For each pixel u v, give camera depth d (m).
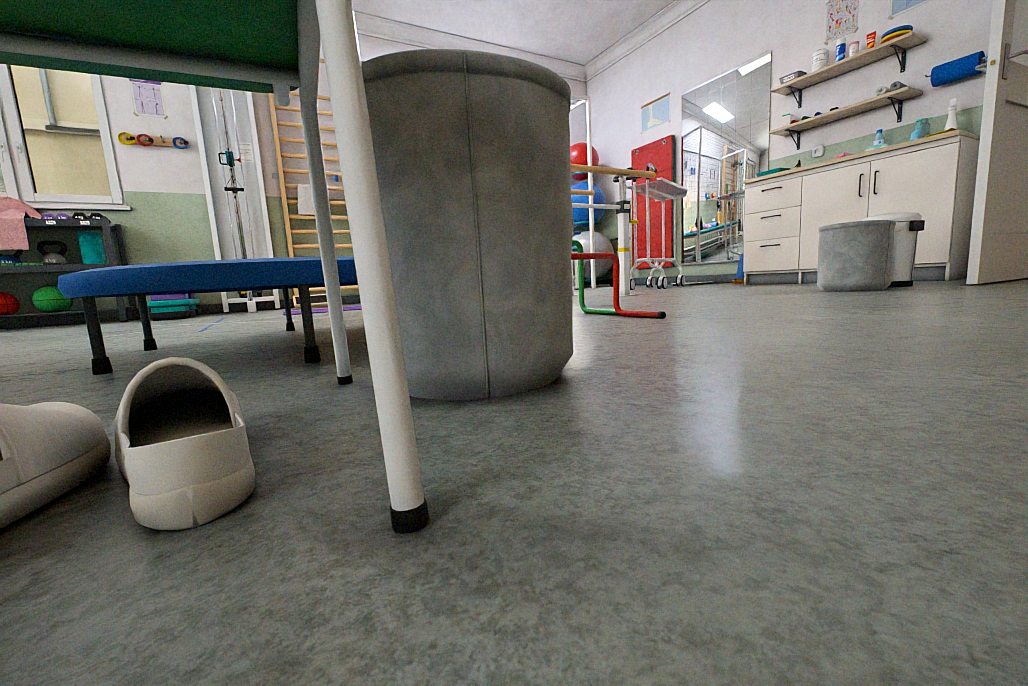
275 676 0.176
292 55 0.478
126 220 3.695
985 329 0.882
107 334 2.162
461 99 0.500
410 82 0.498
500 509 0.295
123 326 2.798
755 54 3.906
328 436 0.462
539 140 0.547
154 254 3.808
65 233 3.521
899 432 0.386
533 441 0.415
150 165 3.736
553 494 0.311
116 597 0.229
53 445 0.345
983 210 2.049
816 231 3.205
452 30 4.701
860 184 2.913
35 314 3.274
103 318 3.677
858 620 0.187
